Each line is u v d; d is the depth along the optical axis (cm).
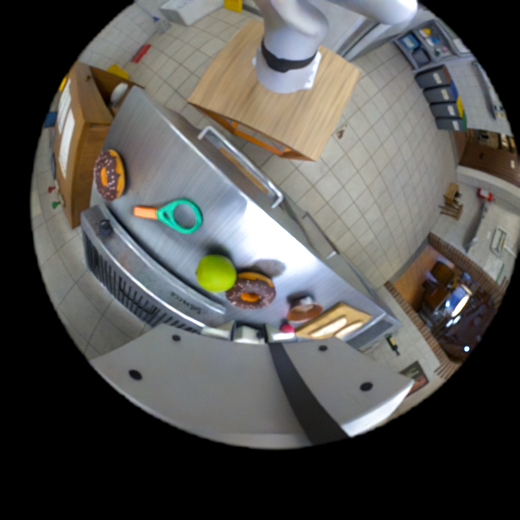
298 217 64.1
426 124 105.3
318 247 44.0
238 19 59.3
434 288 186.4
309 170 112.5
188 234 23.2
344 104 35.1
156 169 19.1
